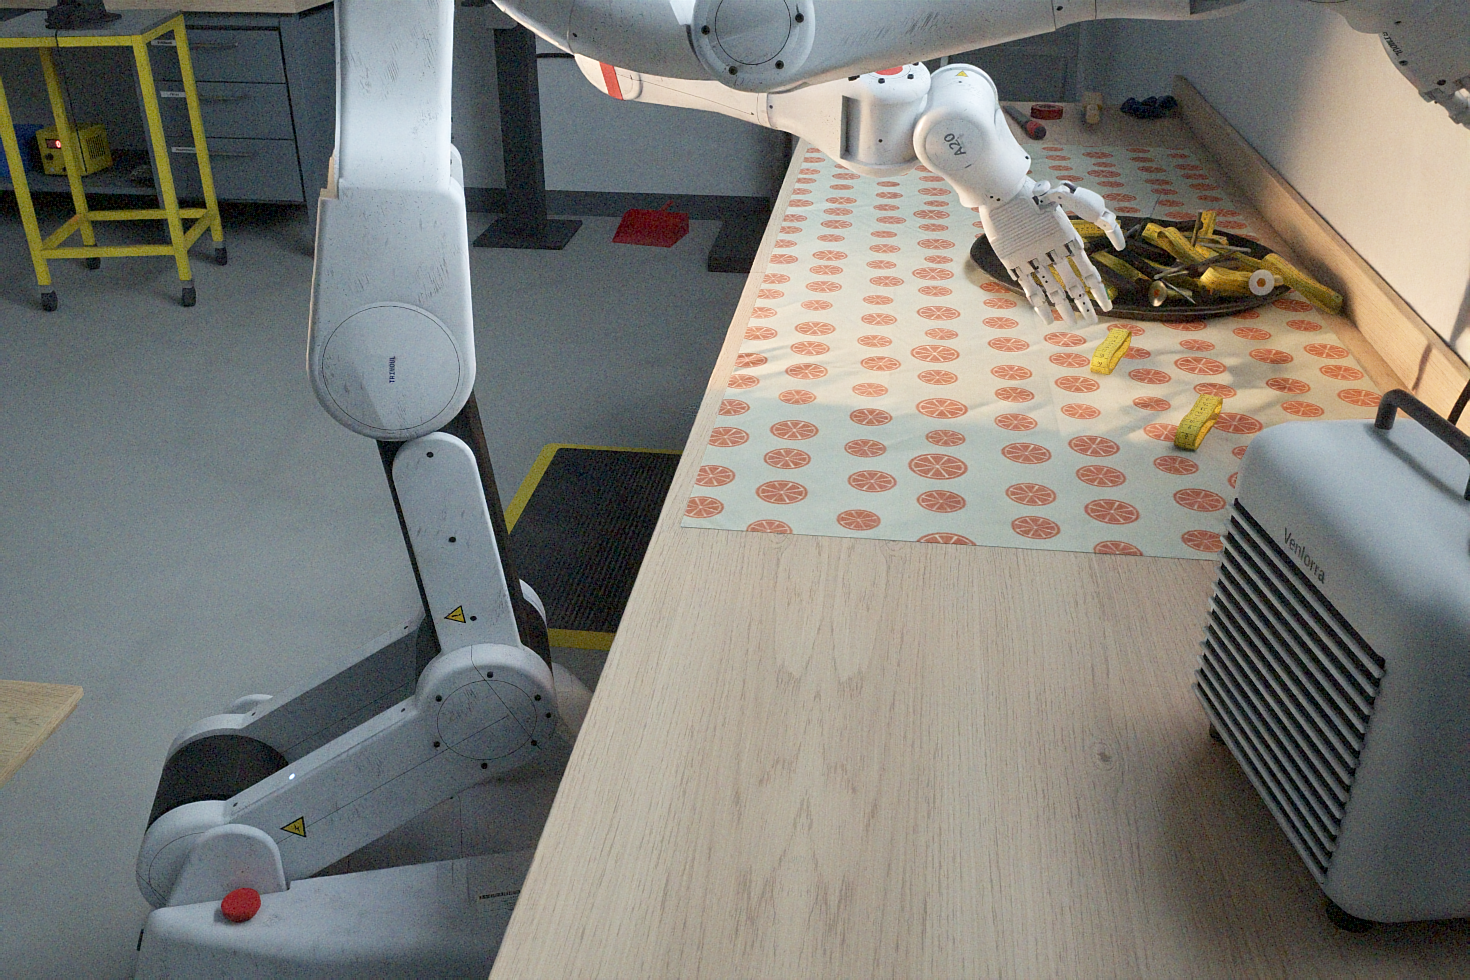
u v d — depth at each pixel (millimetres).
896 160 1280
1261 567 748
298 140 4539
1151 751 847
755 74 882
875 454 1237
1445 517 660
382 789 1450
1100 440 1263
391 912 1426
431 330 1226
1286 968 688
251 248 4876
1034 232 1325
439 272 1202
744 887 741
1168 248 1682
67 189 4821
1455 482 695
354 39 1139
